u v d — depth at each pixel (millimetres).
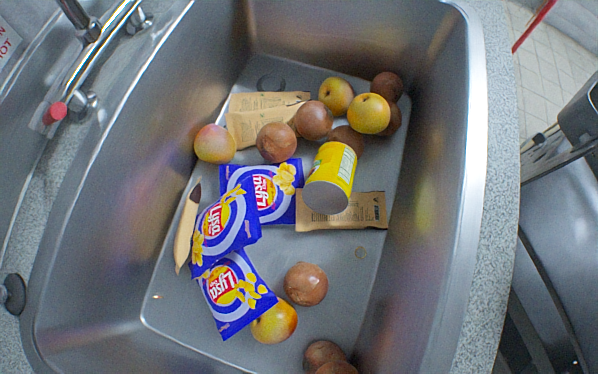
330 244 501
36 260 230
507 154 285
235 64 571
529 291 596
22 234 239
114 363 272
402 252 387
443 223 283
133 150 340
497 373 714
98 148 276
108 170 301
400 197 491
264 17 519
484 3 376
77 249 271
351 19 465
